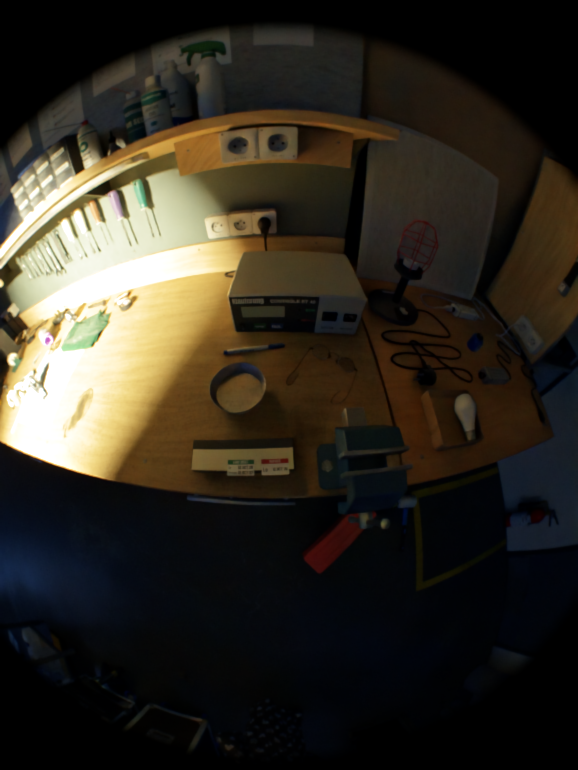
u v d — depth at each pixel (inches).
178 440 14.96
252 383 16.63
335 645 24.97
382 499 9.37
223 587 33.73
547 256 8.91
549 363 16.67
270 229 20.74
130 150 6.24
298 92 6.43
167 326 21.35
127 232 19.36
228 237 22.86
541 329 14.25
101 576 30.55
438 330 20.77
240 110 8.40
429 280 24.34
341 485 12.24
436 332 20.57
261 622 29.33
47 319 26.74
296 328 19.09
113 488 43.78
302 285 16.47
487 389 16.58
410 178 14.30
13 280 16.40
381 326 20.67
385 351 18.91
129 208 16.44
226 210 19.53
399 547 36.59
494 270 23.34
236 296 16.08
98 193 11.57
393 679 14.80
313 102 7.49
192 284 25.51
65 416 15.89
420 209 17.14
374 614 28.52
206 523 41.23
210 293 24.04
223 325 20.90
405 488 9.04
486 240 17.06
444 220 17.28
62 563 29.04
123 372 18.39
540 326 14.34
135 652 19.20
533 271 12.78
